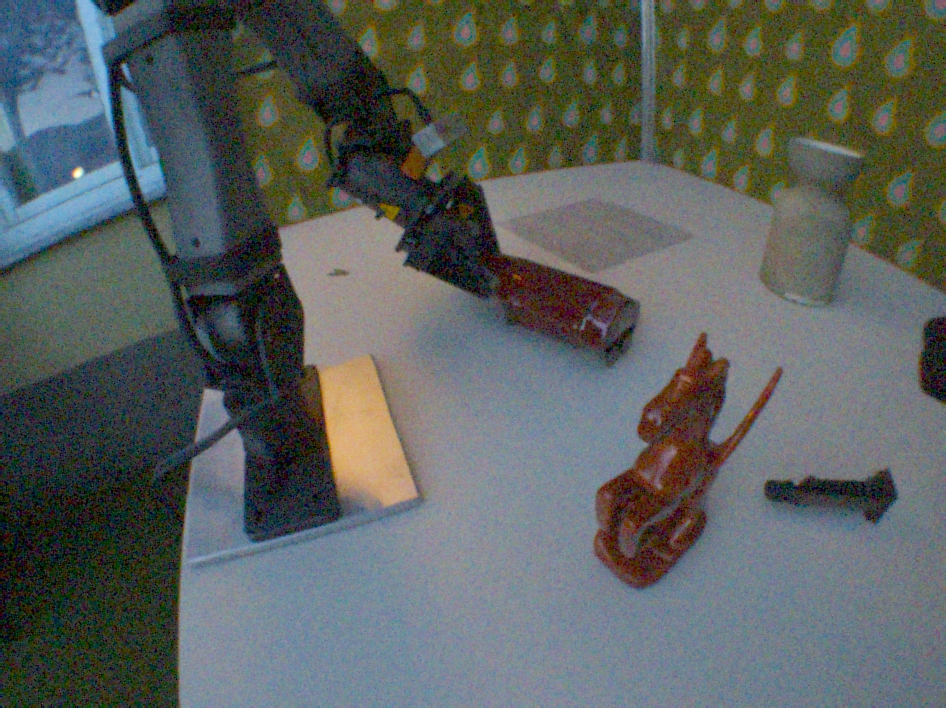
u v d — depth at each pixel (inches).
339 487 12.06
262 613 9.11
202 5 6.39
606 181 36.82
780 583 8.34
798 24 21.05
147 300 38.25
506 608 9.19
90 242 32.32
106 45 6.02
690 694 6.76
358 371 16.52
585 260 23.47
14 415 35.75
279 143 30.49
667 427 5.89
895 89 16.83
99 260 33.66
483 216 19.14
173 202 8.86
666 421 5.73
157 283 37.91
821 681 6.07
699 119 34.76
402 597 9.59
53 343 34.88
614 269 22.46
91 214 34.03
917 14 13.41
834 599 7.52
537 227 28.02
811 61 21.64
